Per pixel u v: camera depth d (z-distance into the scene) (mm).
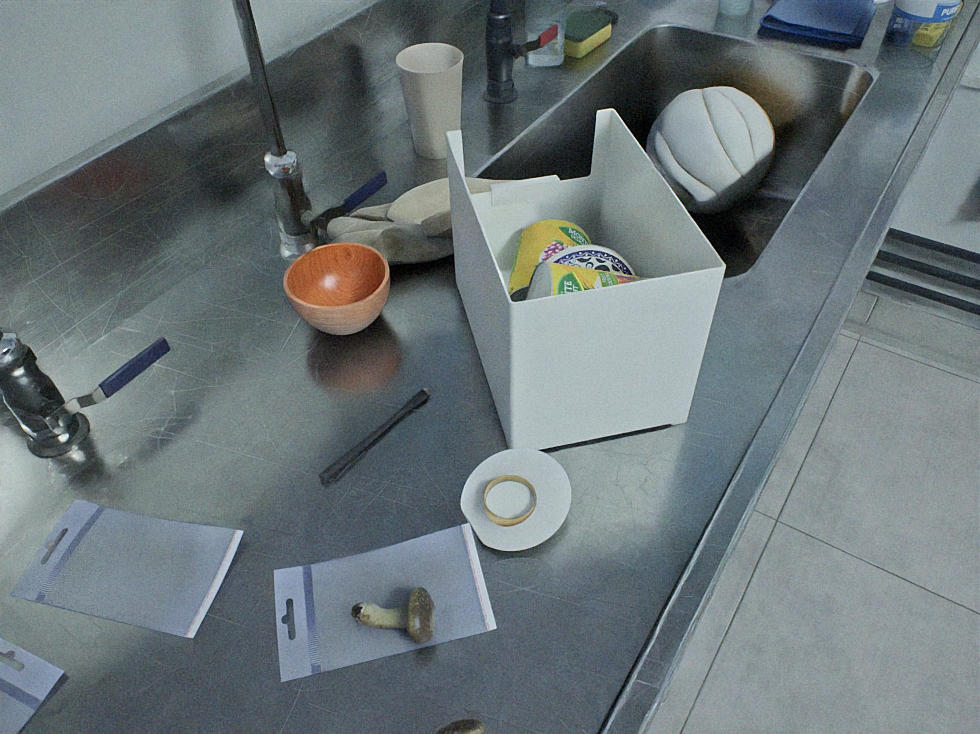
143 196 735
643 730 480
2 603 562
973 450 1619
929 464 1597
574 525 595
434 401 688
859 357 1814
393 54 965
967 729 1238
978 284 1610
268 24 817
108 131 710
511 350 551
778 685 1294
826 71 1151
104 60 680
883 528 1495
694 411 672
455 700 505
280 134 747
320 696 509
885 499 1541
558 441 640
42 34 628
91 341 748
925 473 1582
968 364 1775
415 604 518
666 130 1172
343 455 639
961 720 1247
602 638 532
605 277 612
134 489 629
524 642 532
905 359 1805
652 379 610
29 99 639
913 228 1651
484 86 1102
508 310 528
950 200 1572
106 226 714
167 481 634
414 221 862
